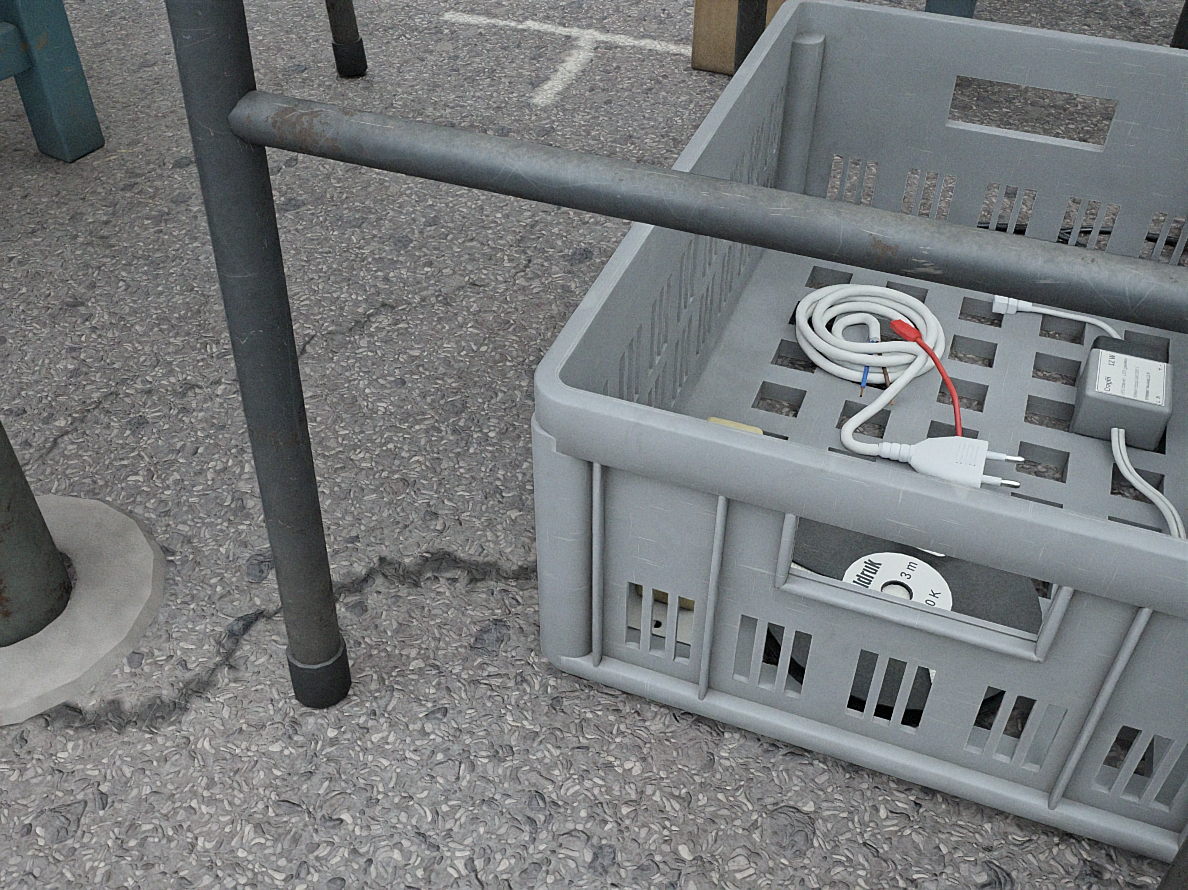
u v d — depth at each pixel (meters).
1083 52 0.656
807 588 0.440
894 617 0.430
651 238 0.508
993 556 0.395
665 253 0.537
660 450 0.420
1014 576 0.556
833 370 0.683
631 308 0.506
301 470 0.447
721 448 0.409
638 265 0.499
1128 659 0.403
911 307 0.719
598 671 0.518
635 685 0.515
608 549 0.475
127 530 0.603
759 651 0.481
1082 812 0.465
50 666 0.539
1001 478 0.605
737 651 0.538
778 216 0.312
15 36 0.824
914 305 0.717
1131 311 0.291
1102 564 0.380
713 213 0.317
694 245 0.594
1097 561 0.380
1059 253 0.294
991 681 0.443
